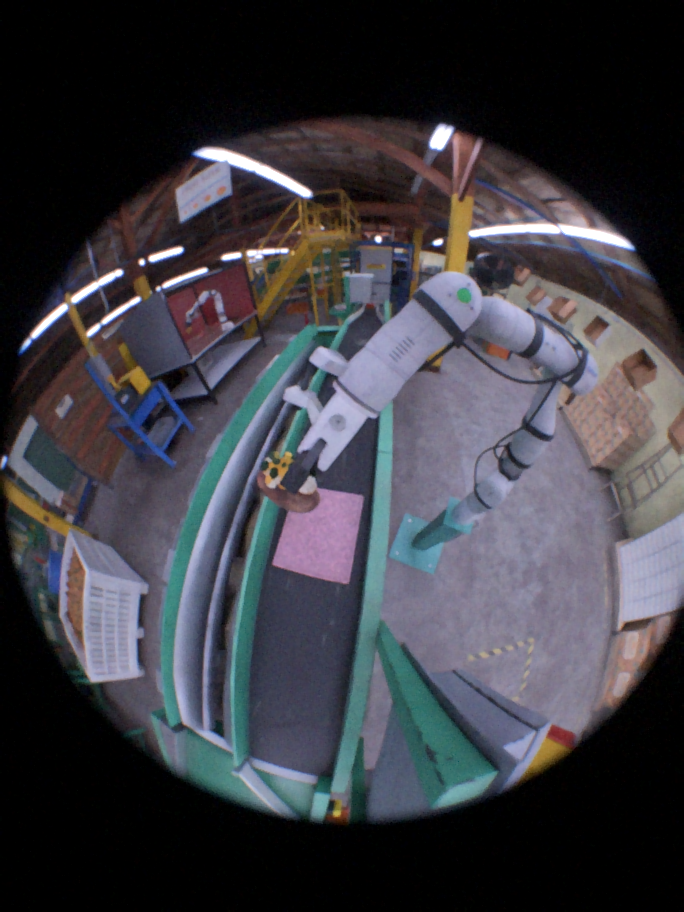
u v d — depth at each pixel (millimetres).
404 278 3144
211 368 2466
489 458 1725
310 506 316
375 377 206
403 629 1028
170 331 1189
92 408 995
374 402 225
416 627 1028
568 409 2061
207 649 372
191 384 2272
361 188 1611
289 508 314
